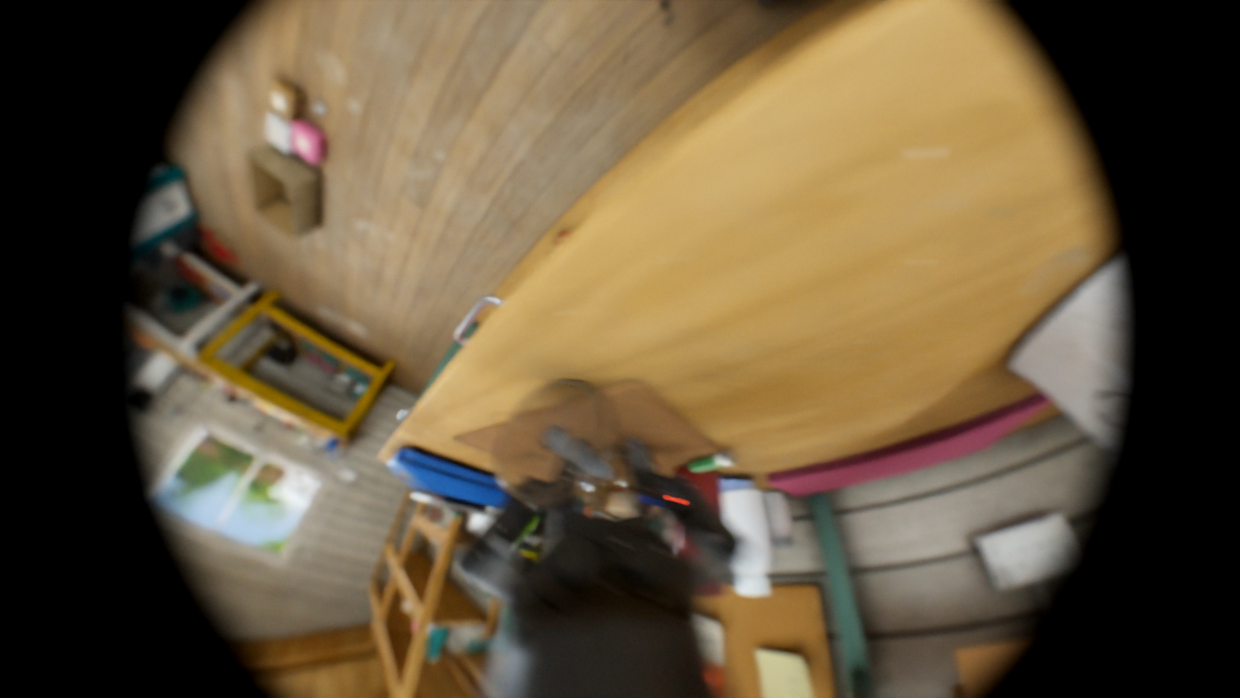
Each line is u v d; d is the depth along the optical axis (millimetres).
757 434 204
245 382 974
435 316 1399
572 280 92
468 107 628
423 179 795
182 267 811
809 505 473
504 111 645
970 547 238
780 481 312
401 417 589
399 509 1721
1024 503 207
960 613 197
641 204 69
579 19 470
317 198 777
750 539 369
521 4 435
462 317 1393
